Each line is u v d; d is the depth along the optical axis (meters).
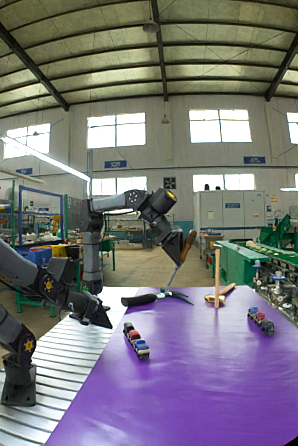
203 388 0.492
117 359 0.652
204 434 0.335
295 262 1.510
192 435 0.336
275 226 5.422
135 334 0.722
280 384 0.448
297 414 0.328
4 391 0.428
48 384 0.505
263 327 0.754
